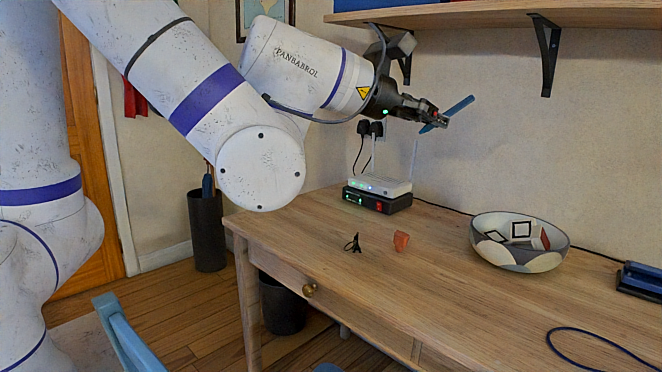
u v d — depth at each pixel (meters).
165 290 1.917
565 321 0.623
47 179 0.514
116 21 0.326
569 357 0.538
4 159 0.479
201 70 0.357
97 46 0.350
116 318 0.411
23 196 0.494
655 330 0.588
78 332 0.649
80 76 1.601
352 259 0.835
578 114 0.861
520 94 0.951
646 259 0.813
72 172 0.558
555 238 0.845
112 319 0.410
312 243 0.906
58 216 0.541
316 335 1.637
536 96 0.923
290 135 0.388
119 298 1.823
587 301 0.680
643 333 0.582
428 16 0.830
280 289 1.495
